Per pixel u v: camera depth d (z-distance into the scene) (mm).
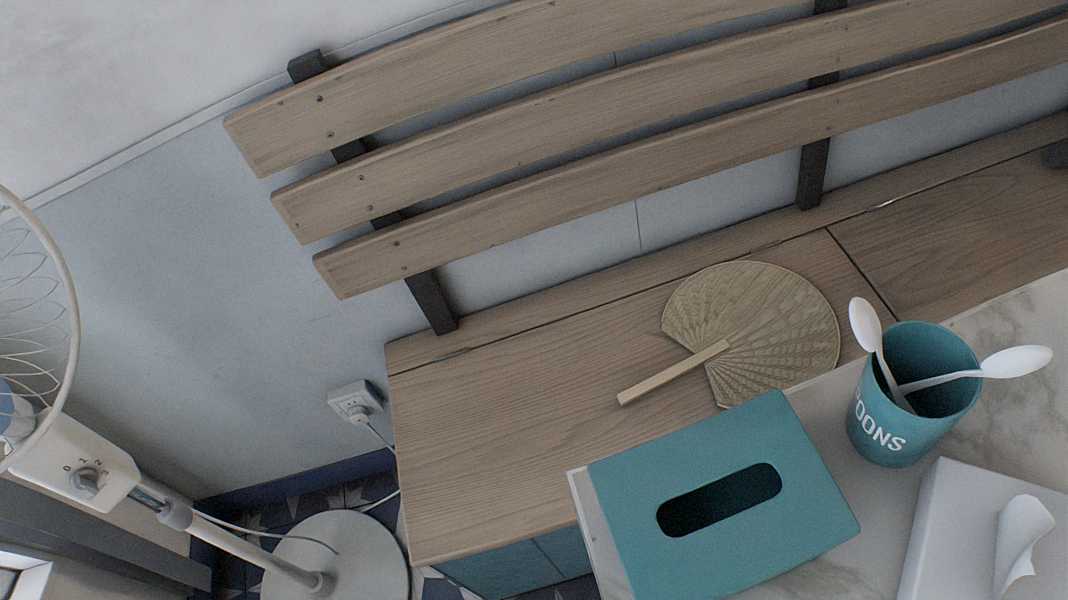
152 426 1037
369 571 1158
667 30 643
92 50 538
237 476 1238
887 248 873
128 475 665
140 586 1004
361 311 943
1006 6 704
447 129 682
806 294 853
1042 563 302
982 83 805
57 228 676
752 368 801
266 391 1037
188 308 844
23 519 757
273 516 1327
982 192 892
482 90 652
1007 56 774
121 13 522
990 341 442
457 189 813
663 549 350
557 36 622
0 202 629
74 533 834
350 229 818
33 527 768
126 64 561
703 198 936
